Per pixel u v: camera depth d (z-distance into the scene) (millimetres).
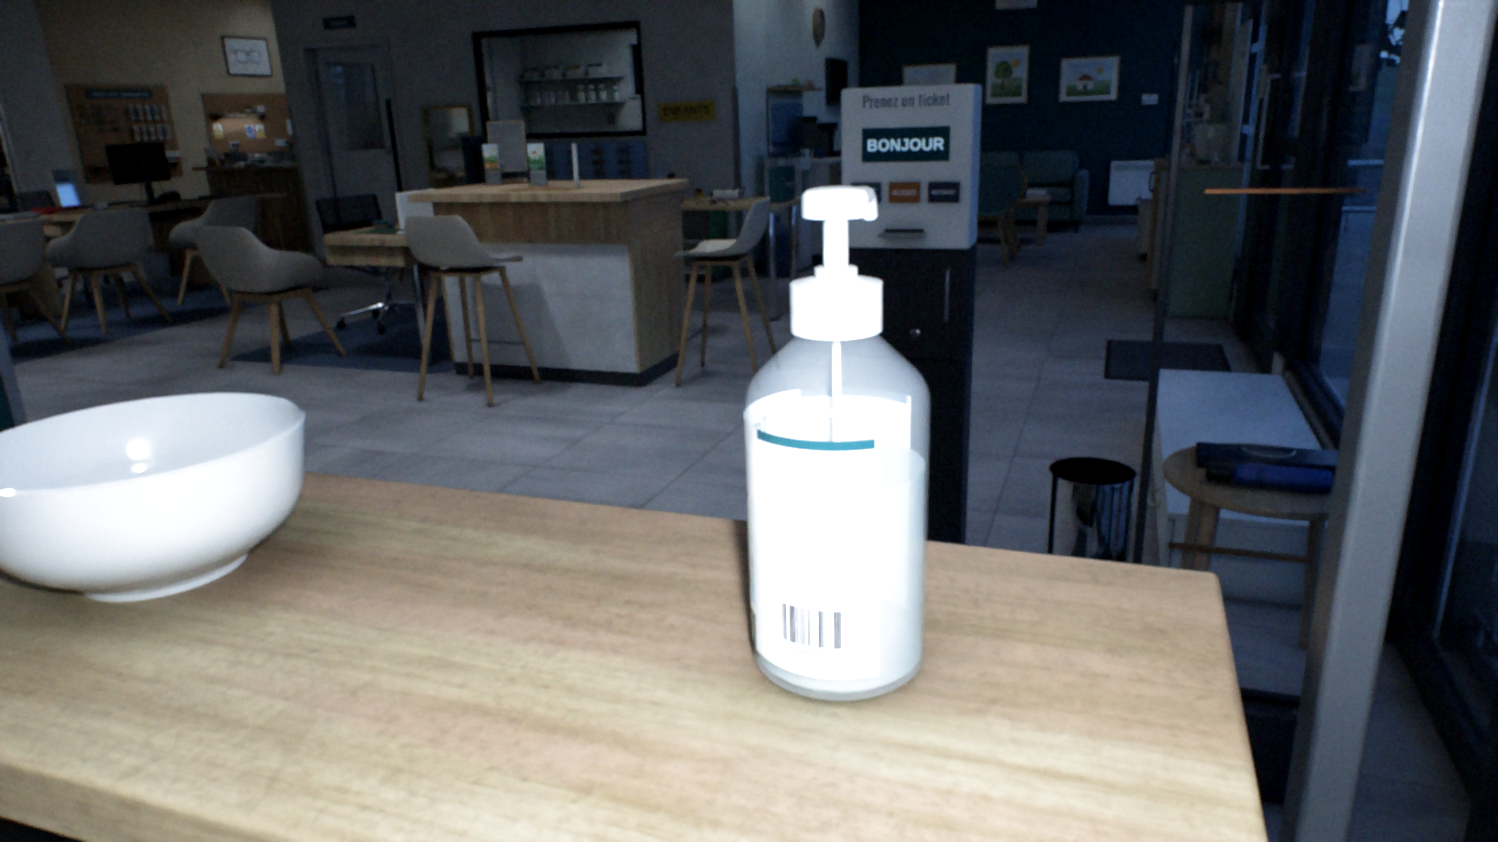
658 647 389
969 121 2182
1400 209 278
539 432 4385
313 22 8968
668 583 442
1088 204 10933
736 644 389
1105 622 396
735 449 4076
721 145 8015
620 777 313
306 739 338
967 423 2465
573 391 5022
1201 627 390
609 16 8013
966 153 2204
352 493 562
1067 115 10739
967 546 468
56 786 329
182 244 7777
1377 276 293
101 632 415
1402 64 284
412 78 8794
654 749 326
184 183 11747
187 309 7699
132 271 7092
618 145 8284
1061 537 2348
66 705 363
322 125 9369
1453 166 270
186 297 8255
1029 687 354
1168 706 340
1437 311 281
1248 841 277
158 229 8820
